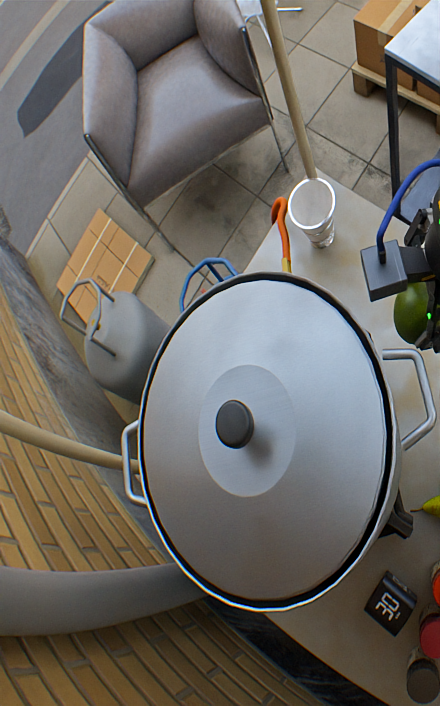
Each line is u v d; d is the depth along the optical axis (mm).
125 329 1101
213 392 338
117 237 1663
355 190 1871
